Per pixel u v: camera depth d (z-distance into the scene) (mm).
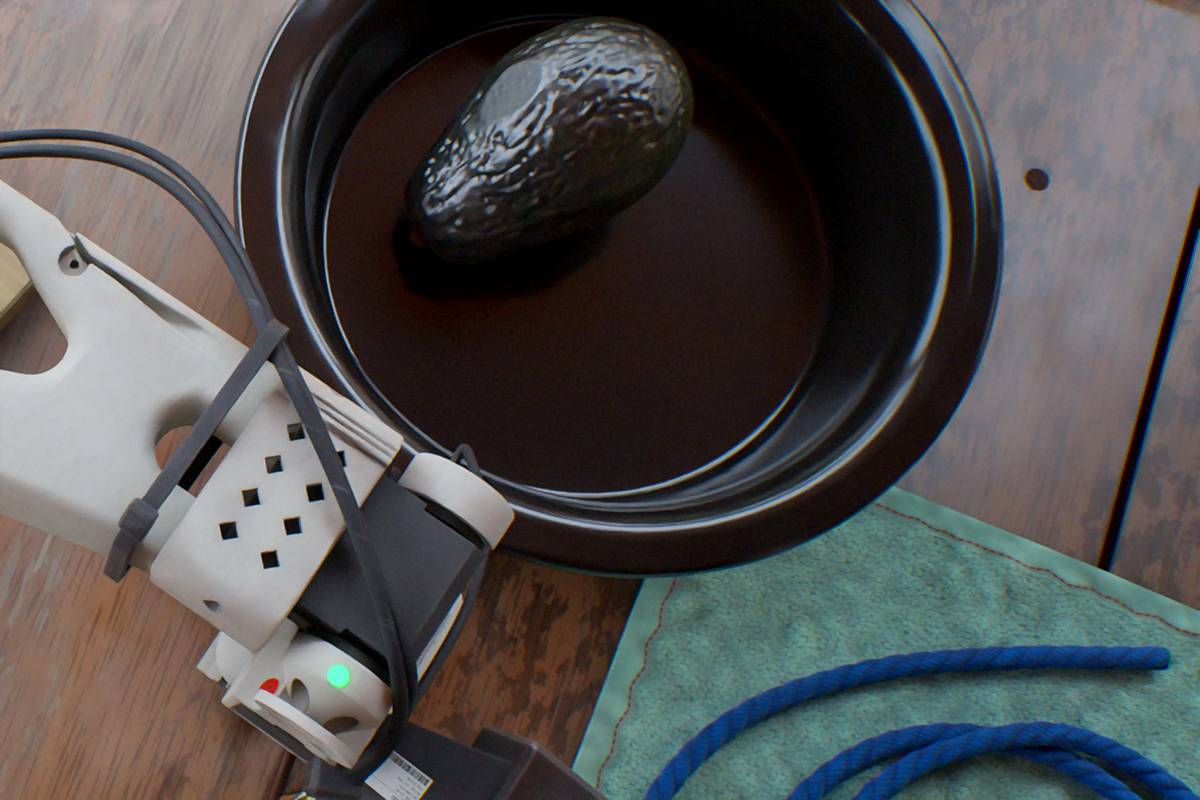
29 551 609
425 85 625
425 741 393
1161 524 604
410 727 398
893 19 560
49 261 360
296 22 569
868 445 525
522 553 523
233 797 588
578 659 596
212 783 589
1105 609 594
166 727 594
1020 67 644
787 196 609
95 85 649
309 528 337
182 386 353
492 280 605
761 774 582
